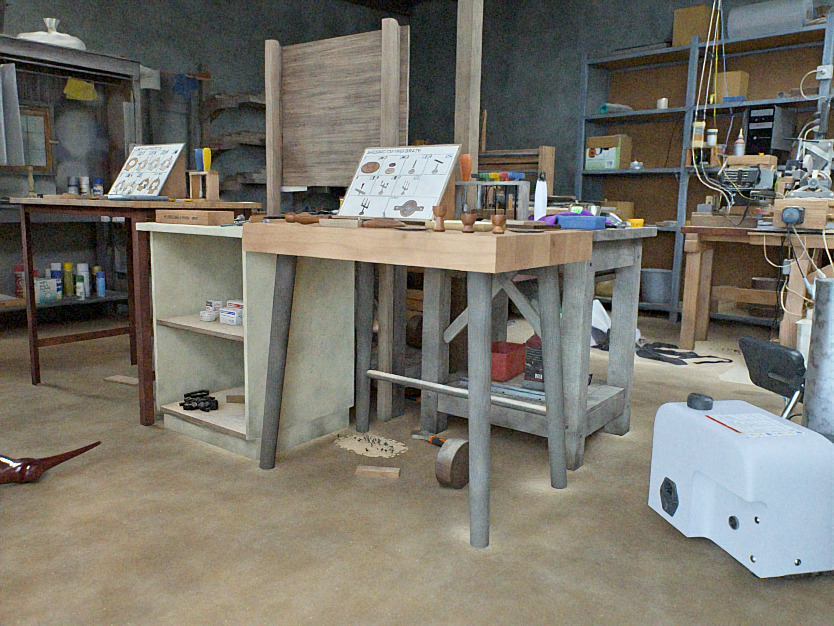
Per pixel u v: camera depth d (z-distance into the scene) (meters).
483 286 1.792
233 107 5.721
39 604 1.550
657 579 1.708
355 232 1.938
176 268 2.707
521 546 1.858
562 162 6.673
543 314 2.145
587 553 1.828
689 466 1.862
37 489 2.154
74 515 1.984
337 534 1.904
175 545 1.825
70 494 2.123
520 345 2.973
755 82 5.298
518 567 1.751
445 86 7.707
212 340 2.882
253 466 2.375
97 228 5.216
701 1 5.571
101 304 5.306
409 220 2.297
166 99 5.649
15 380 3.407
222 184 5.864
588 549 1.850
